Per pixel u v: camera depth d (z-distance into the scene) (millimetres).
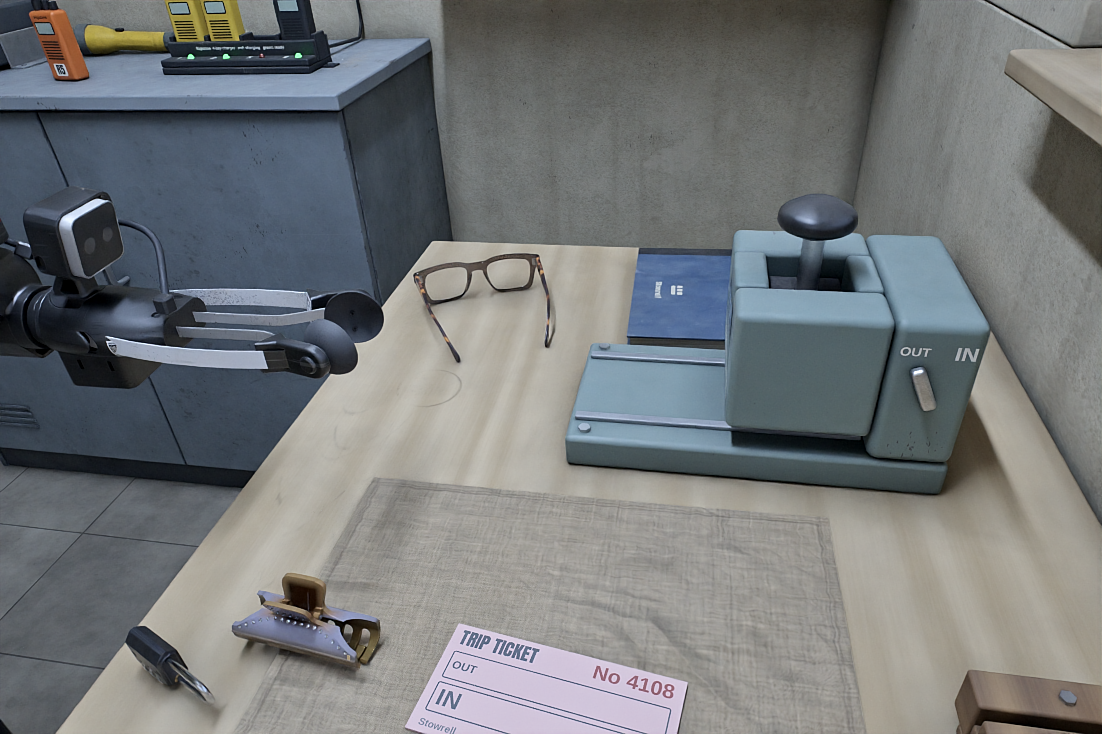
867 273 555
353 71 1274
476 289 891
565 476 610
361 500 595
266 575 537
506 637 479
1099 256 577
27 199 1374
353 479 619
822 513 562
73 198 483
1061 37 663
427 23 1495
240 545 563
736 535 546
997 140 794
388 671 466
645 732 423
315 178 1243
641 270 872
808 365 526
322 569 539
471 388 720
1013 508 557
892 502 568
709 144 1527
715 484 593
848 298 526
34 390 1661
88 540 1637
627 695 442
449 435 661
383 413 693
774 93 1451
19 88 1287
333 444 659
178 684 467
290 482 619
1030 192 706
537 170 1625
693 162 1554
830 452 573
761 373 537
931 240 597
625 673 454
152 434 1671
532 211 1680
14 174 1348
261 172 1255
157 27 1600
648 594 506
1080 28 634
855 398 534
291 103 1162
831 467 572
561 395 704
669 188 1594
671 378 665
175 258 1387
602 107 1525
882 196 1287
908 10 1195
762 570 519
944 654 459
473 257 965
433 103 1573
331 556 547
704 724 428
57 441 1745
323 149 1211
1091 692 392
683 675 454
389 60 1336
